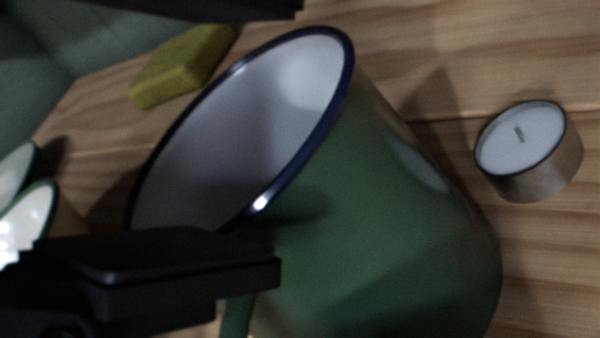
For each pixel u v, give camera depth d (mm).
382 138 174
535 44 306
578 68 280
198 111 205
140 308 92
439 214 194
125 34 627
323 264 165
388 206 174
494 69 308
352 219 166
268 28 491
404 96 330
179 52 490
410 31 371
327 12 450
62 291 87
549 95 278
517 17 328
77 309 90
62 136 641
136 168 458
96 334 93
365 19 411
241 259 112
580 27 298
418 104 320
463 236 204
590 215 229
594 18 298
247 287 113
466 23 347
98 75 715
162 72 482
